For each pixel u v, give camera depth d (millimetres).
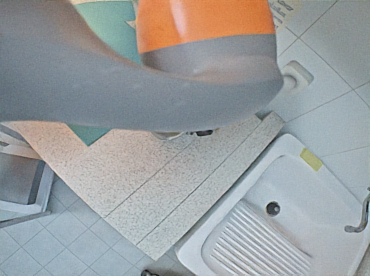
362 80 425
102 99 110
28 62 83
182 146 591
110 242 1219
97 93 107
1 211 1090
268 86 150
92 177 503
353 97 473
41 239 1109
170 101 125
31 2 76
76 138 521
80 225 1203
